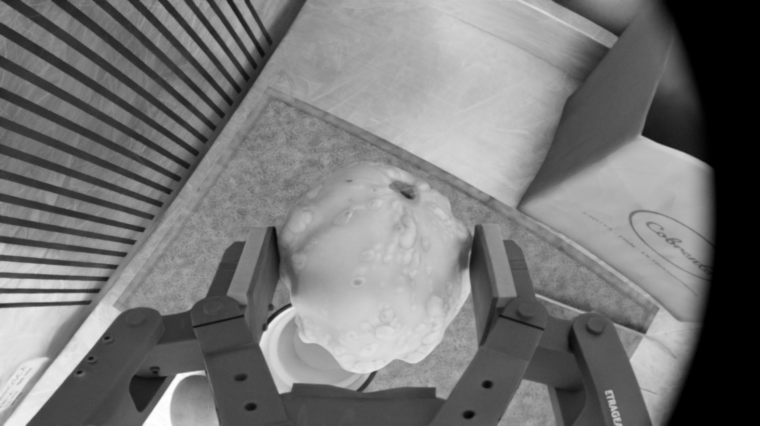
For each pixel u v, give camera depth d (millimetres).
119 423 127
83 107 358
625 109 182
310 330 155
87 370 130
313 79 472
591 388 72
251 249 155
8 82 297
